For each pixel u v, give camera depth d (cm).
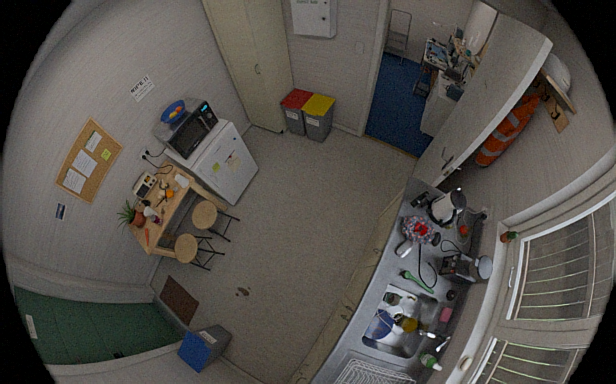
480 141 68.0
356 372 72.0
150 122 118.1
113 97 72.9
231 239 194.2
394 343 88.5
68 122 42.5
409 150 224.4
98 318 69.6
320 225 195.0
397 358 72.4
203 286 175.3
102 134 77.2
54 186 43.6
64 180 52.6
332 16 102.0
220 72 159.3
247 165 195.3
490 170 95.4
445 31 211.8
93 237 91.0
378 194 204.0
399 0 203.1
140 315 126.6
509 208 66.3
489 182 93.7
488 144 84.7
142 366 63.3
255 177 220.8
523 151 60.0
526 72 25.4
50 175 37.9
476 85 81.2
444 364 56.8
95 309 73.9
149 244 119.6
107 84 61.8
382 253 95.6
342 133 238.5
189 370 96.7
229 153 160.1
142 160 126.6
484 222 84.8
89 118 59.7
